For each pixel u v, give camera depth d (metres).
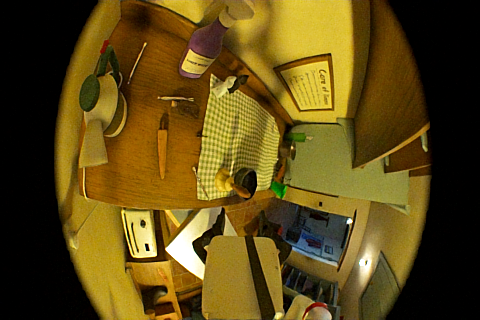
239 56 0.402
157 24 0.176
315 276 1.582
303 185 0.812
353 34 0.117
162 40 0.218
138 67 0.182
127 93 0.173
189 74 0.301
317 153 0.752
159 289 0.459
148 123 0.242
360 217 1.191
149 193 0.253
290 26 0.224
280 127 0.829
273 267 0.103
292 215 4.230
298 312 0.176
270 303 0.058
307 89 0.469
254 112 0.587
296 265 2.026
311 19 0.171
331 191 0.637
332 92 0.392
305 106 0.619
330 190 0.644
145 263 0.444
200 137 0.380
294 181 0.874
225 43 0.341
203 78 0.362
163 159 0.270
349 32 0.123
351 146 0.497
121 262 0.260
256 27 0.262
